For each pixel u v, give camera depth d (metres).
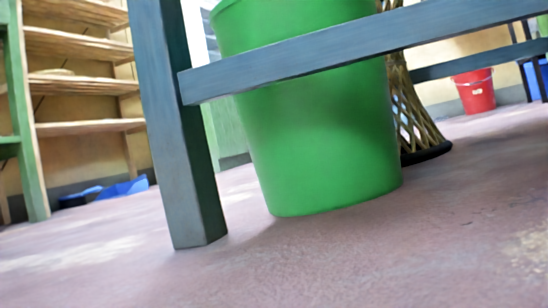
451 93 2.713
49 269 0.471
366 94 0.545
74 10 1.953
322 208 0.520
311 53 0.445
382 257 0.298
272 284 0.289
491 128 1.170
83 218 1.121
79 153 1.995
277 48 0.454
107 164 2.162
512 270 0.219
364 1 0.569
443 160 0.749
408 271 0.258
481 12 0.404
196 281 0.329
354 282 0.260
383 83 0.580
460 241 0.292
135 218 0.878
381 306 0.216
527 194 0.371
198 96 0.477
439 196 0.459
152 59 0.482
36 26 1.887
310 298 0.249
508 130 0.996
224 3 0.541
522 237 0.266
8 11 1.312
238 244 0.439
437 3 0.415
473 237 0.293
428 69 1.071
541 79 1.729
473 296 0.201
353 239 0.365
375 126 0.548
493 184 0.450
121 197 1.853
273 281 0.295
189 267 0.378
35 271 0.471
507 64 2.631
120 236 0.653
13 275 0.465
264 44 0.523
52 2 1.790
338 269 0.293
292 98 0.519
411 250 0.299
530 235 0.265
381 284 0.247
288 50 0.451
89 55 2.092
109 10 2.116
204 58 2.475
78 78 1.750
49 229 0.978
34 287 0.388
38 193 1.302
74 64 2.088
